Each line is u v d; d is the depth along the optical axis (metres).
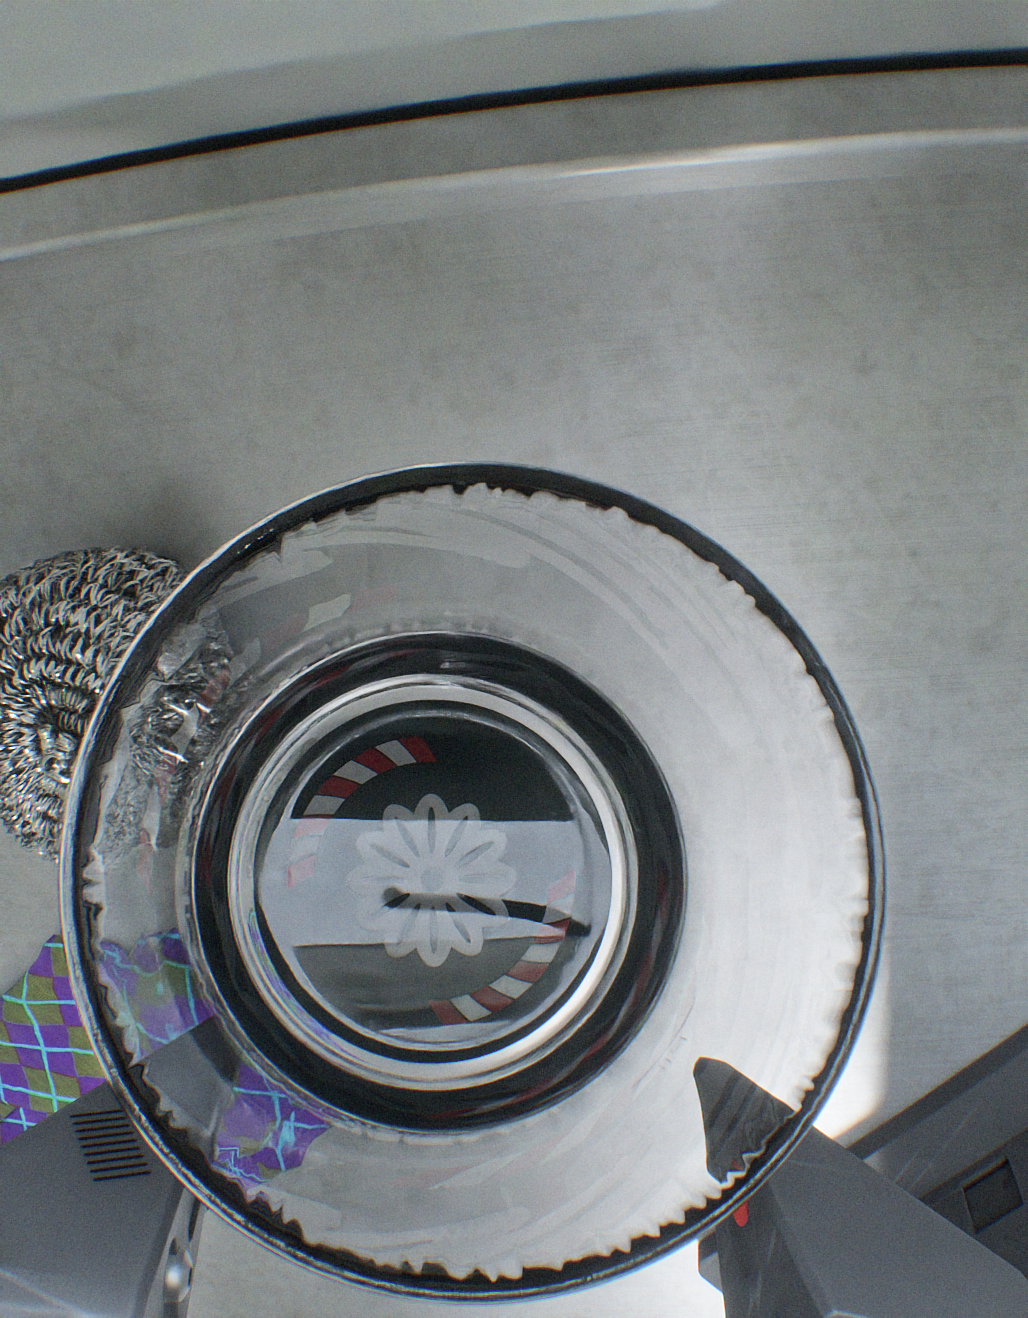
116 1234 0.102
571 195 0.234
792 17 0.155
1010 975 0.298
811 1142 0.139
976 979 0.300
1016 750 0.279
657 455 0.268
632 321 0.259
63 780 0.266
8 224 0.210
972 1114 0.303
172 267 0.268
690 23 0.155
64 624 0.259
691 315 0.257
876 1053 0.311
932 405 0.256
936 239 0.245
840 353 0.255
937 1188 0.312
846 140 0.188
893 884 0.294
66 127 0.174
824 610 0.274
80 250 0.216
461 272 0.261
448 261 0.260
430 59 0.164
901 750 0.283
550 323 0.262
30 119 0.163
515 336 0.264
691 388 0.262
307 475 0.280
